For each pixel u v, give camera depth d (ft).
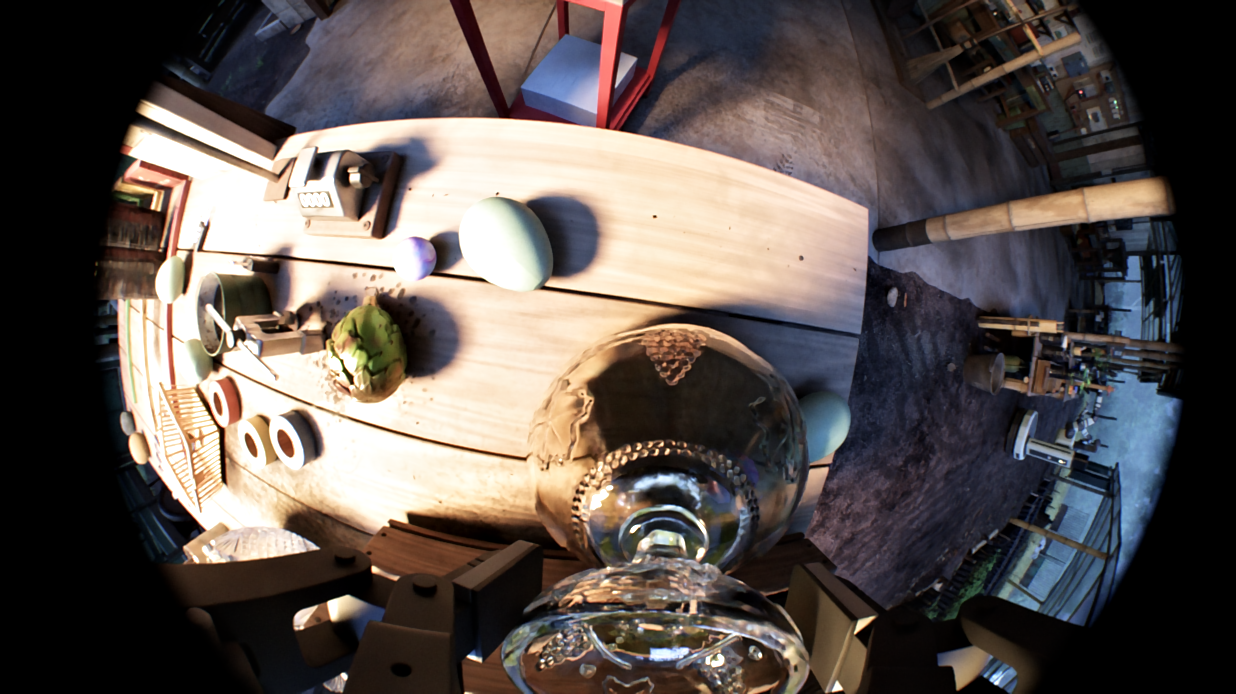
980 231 2.226
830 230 0.941
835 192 3.852
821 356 0.955
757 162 3.643
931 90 4.326
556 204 0.808
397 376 0.638
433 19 2.785
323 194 0.525
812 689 0.337
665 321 0.868
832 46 3.808
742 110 3.583
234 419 0.576
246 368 0.625
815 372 0.955
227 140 0.340
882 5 4.023
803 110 3.727
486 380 0.801
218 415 0.519
